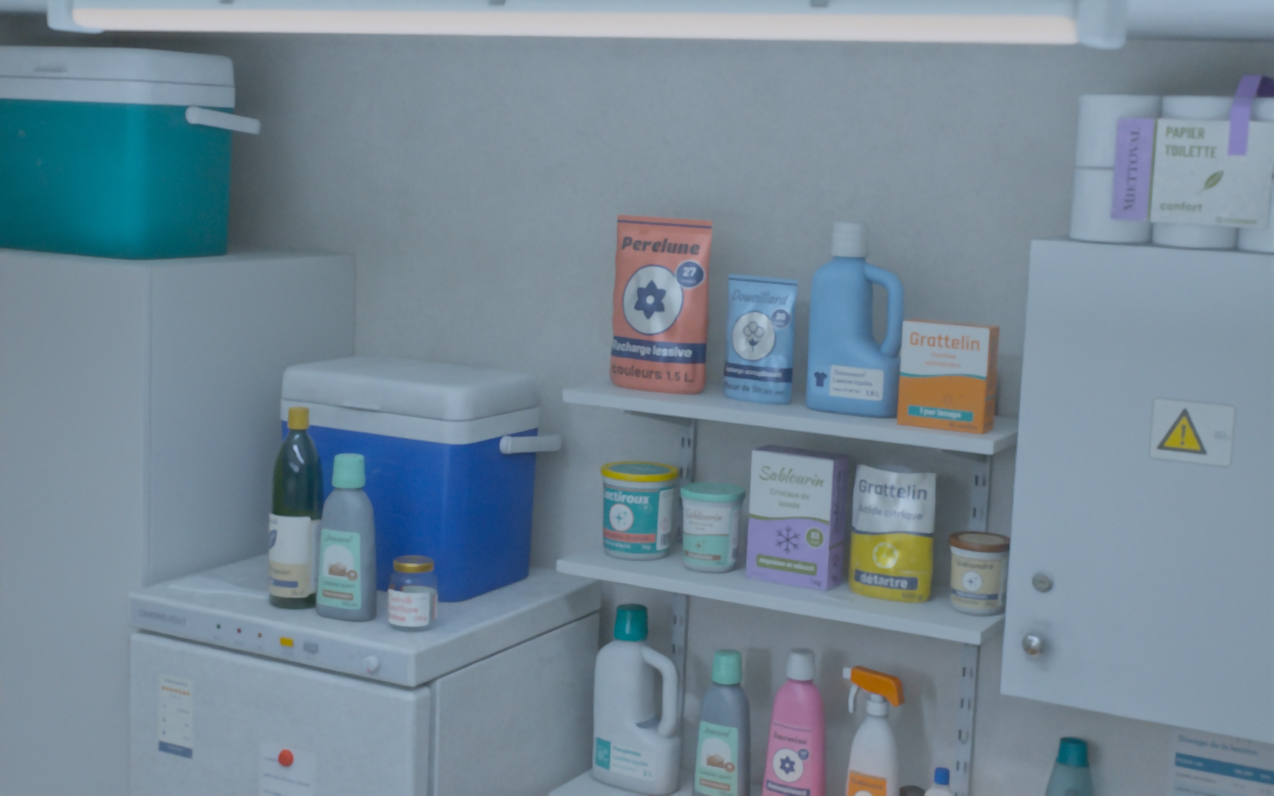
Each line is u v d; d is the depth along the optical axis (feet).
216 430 10.079
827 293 8.980
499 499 9.741
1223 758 8.835
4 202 10.295
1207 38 8.360
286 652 9.000
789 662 9.352
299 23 6.662
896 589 8.976
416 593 8.895
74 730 10.029
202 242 10.316
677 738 9.808
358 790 8.873
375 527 9.664
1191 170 7.931
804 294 9.662
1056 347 8.278
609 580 9.431
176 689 9.373
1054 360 8.288
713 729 9.566
